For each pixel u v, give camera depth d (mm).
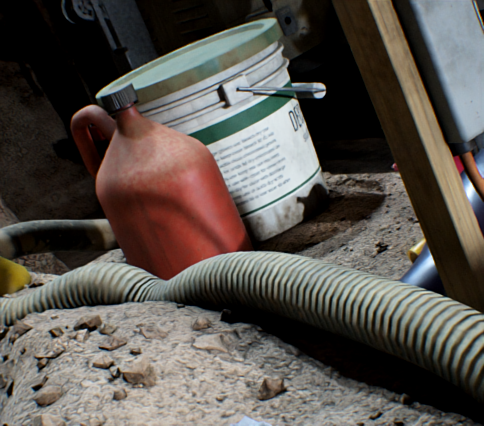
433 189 846
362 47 834
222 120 1531
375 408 784
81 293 1086
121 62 5476
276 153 1566
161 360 877
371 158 5290
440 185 839
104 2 5352
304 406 812
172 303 994
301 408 811
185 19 5410
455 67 820
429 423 728
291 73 5428
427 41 810
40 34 6842
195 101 1521
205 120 1529
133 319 968
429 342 740
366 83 850
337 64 5584
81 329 976
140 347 899
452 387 776
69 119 6744
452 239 855
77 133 1524
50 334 994
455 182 845
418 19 806
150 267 1420
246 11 5224
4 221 3560
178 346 890
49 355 934
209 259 974
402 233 1396
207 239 1379
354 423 769
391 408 776
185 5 5357
